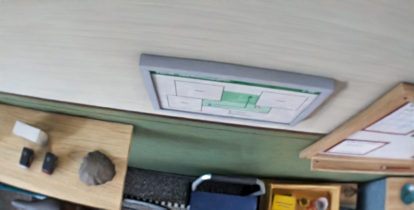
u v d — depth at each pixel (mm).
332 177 1593
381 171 1023
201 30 438
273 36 427
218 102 650
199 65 519
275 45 448
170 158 1508
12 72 687
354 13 344
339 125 750
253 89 564
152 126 969
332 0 332
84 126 974
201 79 552
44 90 786
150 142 1207
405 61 417
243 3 368
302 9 359
